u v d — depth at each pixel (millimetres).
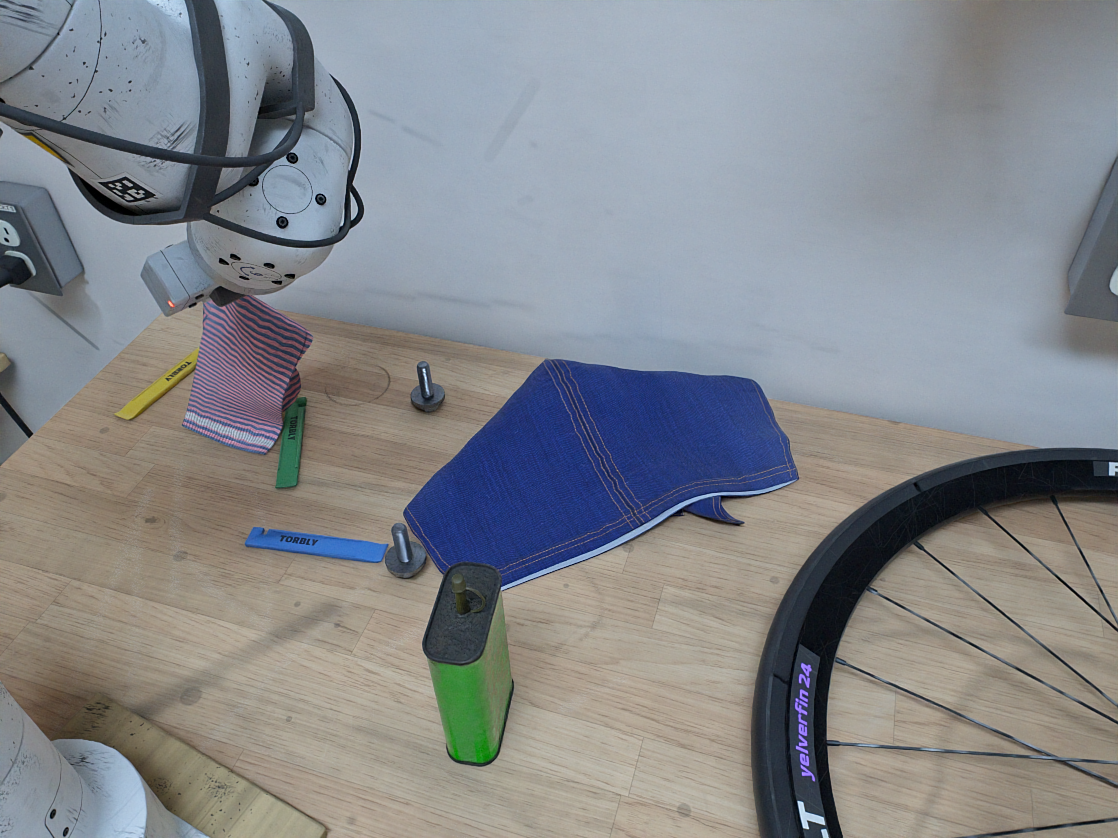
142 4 374
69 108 357
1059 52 588
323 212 502
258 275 523
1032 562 694
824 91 650
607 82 694
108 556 719
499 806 565
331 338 921
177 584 697
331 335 924
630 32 663
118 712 607
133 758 583
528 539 718
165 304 594
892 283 735
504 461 758
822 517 732
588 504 739
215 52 407
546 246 815
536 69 705
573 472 758
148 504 759
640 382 804
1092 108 604
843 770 577
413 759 589
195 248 549
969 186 664
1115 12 564
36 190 950
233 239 490
